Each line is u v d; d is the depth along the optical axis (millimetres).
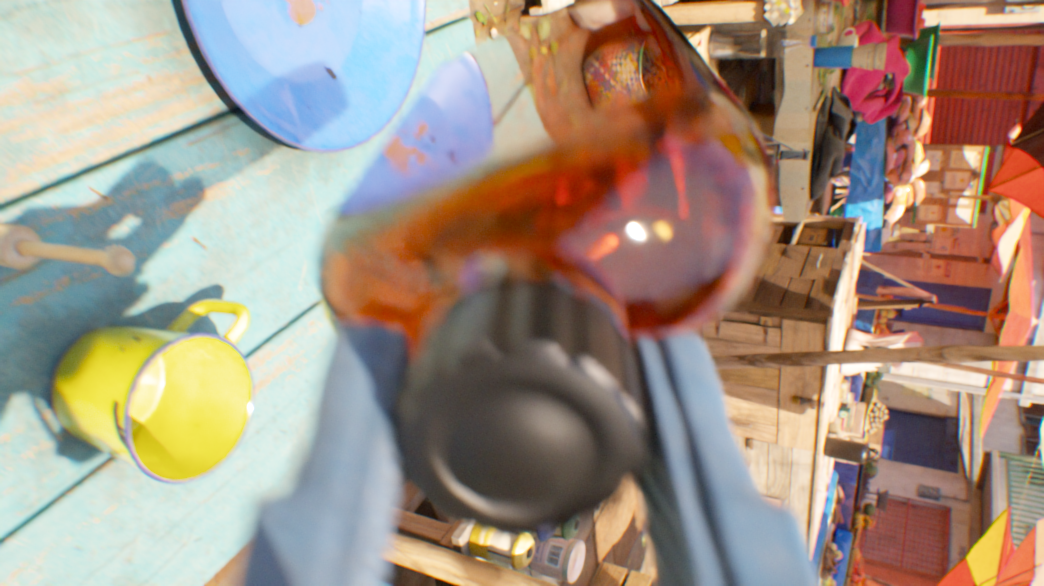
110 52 396
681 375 105
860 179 5811
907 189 6062
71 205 388
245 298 499
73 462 405
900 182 5892
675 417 99
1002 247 7358
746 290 4296
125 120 409
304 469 88
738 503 86
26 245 337
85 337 397
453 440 92
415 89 633
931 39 3577
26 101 361
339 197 568
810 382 4121
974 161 8243
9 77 353
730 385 4390
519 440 89
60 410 385
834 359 2721
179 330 432
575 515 97
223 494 503
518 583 1408
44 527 395
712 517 85
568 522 98
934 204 8679
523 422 89
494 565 1464
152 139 426
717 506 86
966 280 9841
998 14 8210
